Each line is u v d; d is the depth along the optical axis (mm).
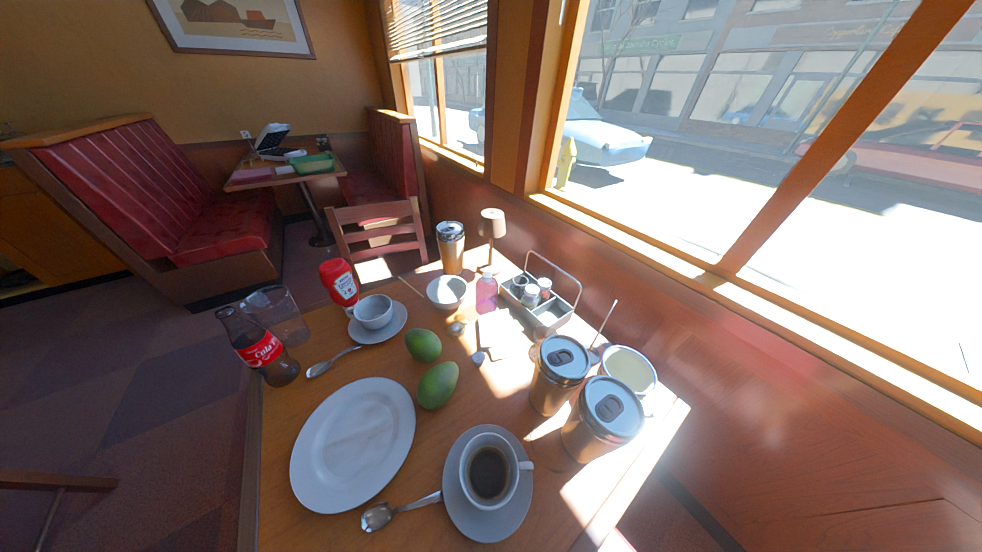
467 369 525
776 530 640
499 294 704
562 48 785
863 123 391
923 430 388
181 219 1475
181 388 1146
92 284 1671
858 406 445
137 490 847
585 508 355
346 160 2496
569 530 336
